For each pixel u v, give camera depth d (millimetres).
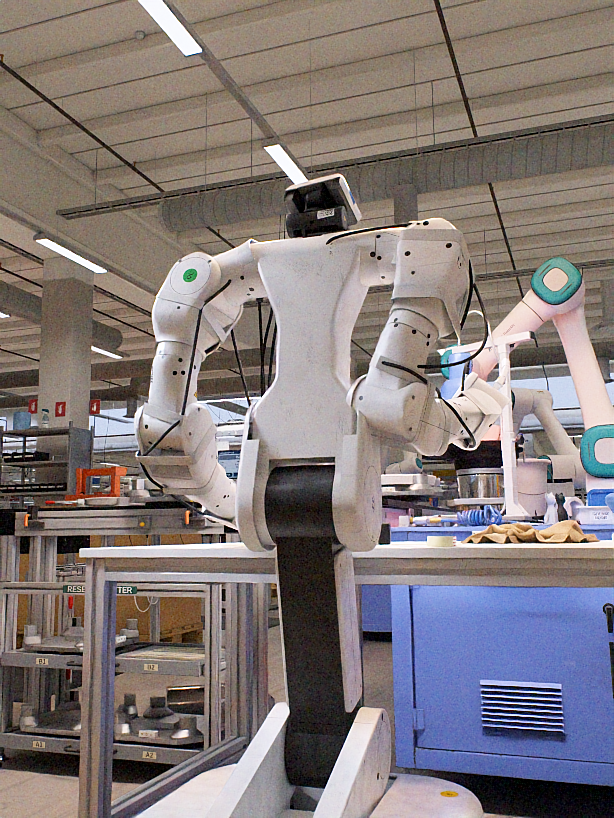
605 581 1346
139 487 2819
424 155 8844
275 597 9752
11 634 2953
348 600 1337
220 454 8865
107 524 2860
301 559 1308
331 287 1389
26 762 2853
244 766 1224
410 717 2377
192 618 5853
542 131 8372
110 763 1677
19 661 2797
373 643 5789
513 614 2320
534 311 3176
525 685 2276
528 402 5495
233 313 1535
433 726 2351
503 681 2302
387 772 1356
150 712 2895
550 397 5544
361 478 1262
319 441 1321
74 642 2884
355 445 1285
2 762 2856
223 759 2176
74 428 9542
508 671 2302
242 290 1484
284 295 1415
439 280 1279
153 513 2803
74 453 9512
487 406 1500
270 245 1462
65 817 2294
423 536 2441
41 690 3114
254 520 1314
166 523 2780
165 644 3024
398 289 1305
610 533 2262
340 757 1219
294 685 1326
